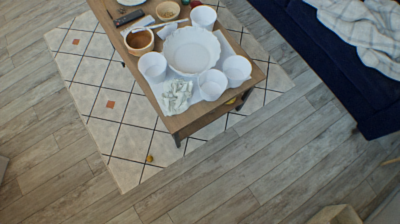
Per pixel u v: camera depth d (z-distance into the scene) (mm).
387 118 985
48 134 1324
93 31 1550
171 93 920
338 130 1327
